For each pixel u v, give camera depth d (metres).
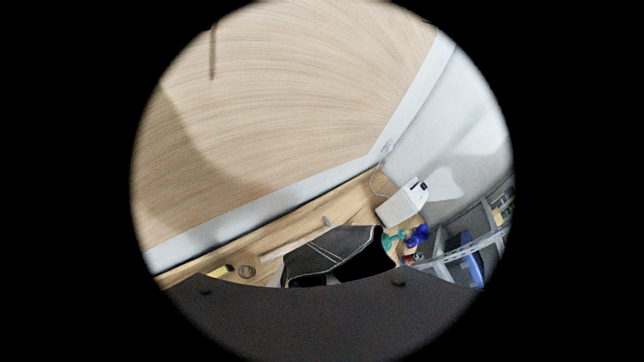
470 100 0.255
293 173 0.250
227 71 0.058
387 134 0.486
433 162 0.574
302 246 0.177
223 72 0.057
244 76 0.072
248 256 0.335
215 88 0.063
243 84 0.078
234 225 0.268
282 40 0.062
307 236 0.428
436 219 0.638
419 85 0.296
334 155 0.302
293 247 0.387
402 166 0.754
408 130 0.632
